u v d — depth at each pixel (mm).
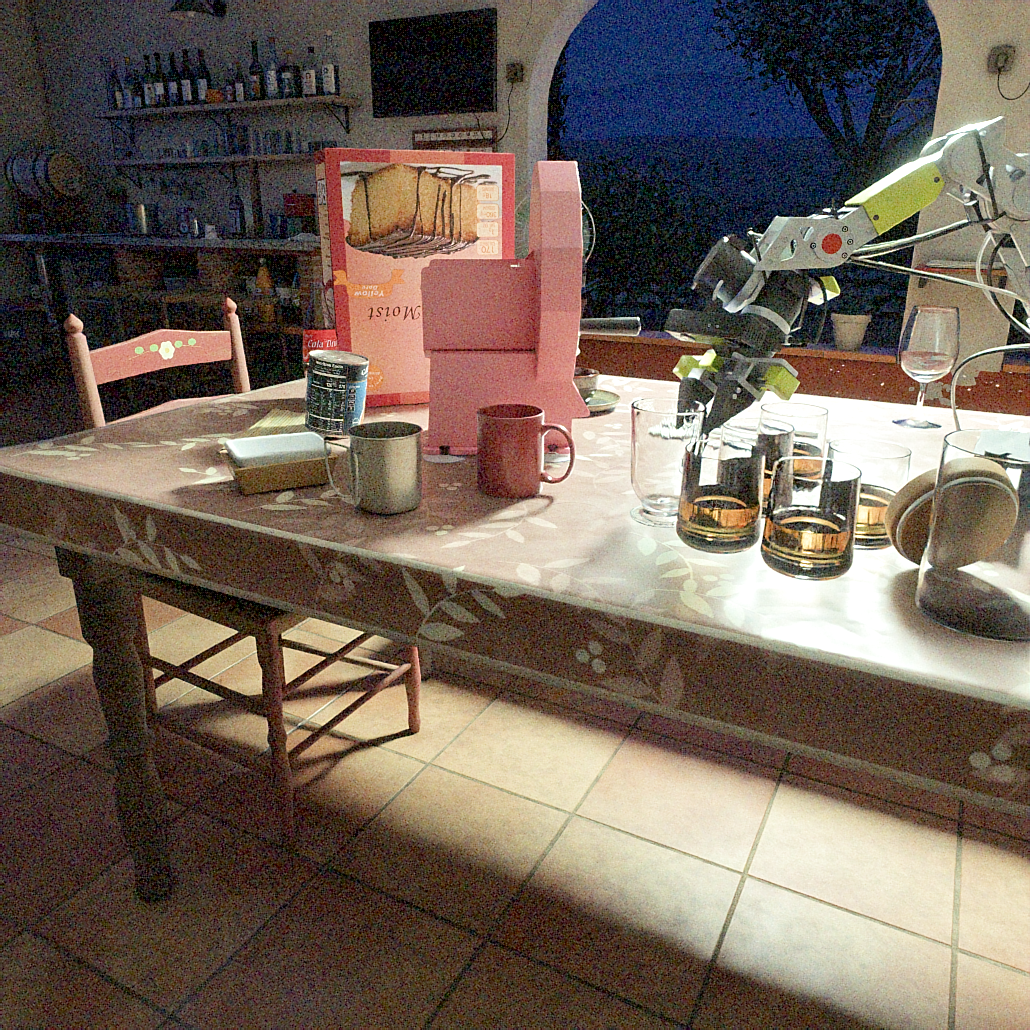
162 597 1473
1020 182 841
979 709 581
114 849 1487
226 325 1686
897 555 835
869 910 1367
